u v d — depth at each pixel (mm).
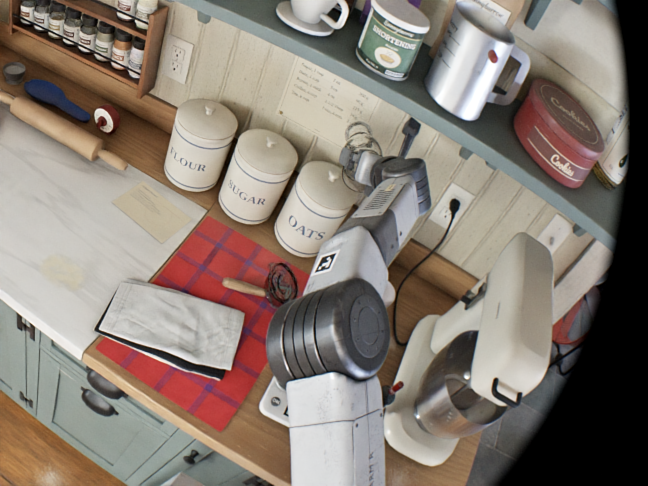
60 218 1099
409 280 953
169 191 1170
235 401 774
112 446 1172
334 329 360
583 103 540
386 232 470
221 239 1062
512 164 523
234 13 773
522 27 605
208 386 800
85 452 1342
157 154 1264
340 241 469
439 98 617
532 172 506
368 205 532
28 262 1008
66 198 1143
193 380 811
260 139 1043
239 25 777
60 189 1163
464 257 864
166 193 1165
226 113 1110
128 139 1302
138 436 1001
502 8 582
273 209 1086
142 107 1345
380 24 636
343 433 322
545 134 500
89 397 1018
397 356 808
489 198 775
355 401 337
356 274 415
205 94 1208
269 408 742
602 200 452
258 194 1029
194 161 1109
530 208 700
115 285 972
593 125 480
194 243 1054
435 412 573
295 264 1008
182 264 1012
